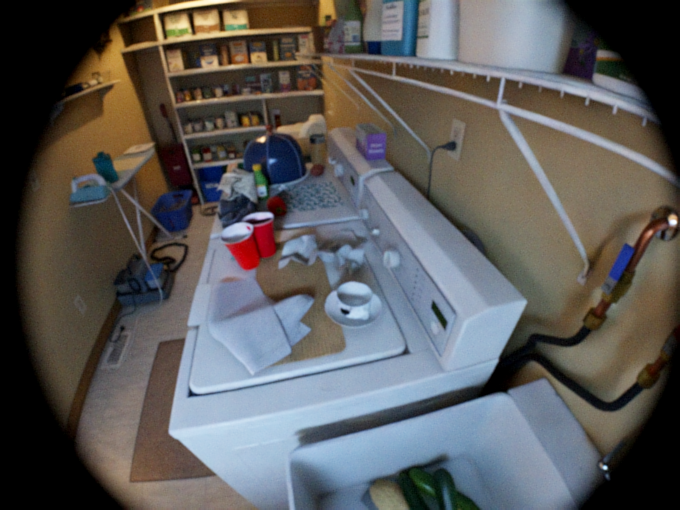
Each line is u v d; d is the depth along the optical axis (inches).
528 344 24.26
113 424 52.13
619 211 17.27
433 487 27.05
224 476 26.98
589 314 18.31
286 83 111.06
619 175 16.80
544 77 9.76
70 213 61.63
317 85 124.20
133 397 57.34
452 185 37.05
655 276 15.33
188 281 87.77
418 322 28.21
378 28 33.21
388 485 27.51
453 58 18.34
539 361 24.38
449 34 17.40
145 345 68.42
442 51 18.07
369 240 40.06
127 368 62.95
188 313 77.27
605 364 19.50
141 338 70.09
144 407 55.46
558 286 23.34
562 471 18.96
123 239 85.43
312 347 25.46
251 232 31.46
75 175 64.29
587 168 19.06
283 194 52.02
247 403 21.98
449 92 14.18
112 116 83.49
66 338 54.66
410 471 28.66
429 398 26.00
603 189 18.15
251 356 23.72
